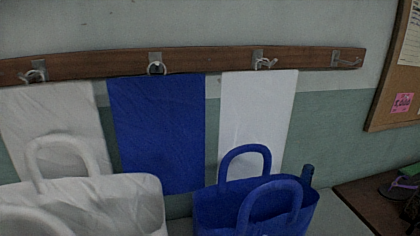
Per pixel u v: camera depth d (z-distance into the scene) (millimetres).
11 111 353
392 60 551
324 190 744
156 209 408
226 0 408
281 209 514
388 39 541
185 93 421
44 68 366
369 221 616
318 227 608
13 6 321
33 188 342
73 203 372
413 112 689
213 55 435
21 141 379
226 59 445
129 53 395
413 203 578
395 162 828
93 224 406
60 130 391
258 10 431
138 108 412
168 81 403
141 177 377
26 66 357
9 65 348
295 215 370
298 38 479
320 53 492
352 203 685
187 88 418
